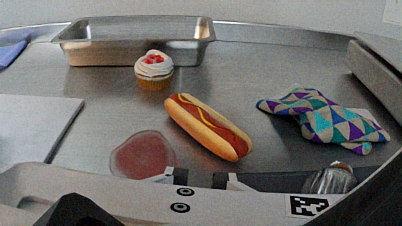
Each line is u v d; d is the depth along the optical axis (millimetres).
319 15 700
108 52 518
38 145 323
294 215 112
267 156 353
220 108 439
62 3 643
